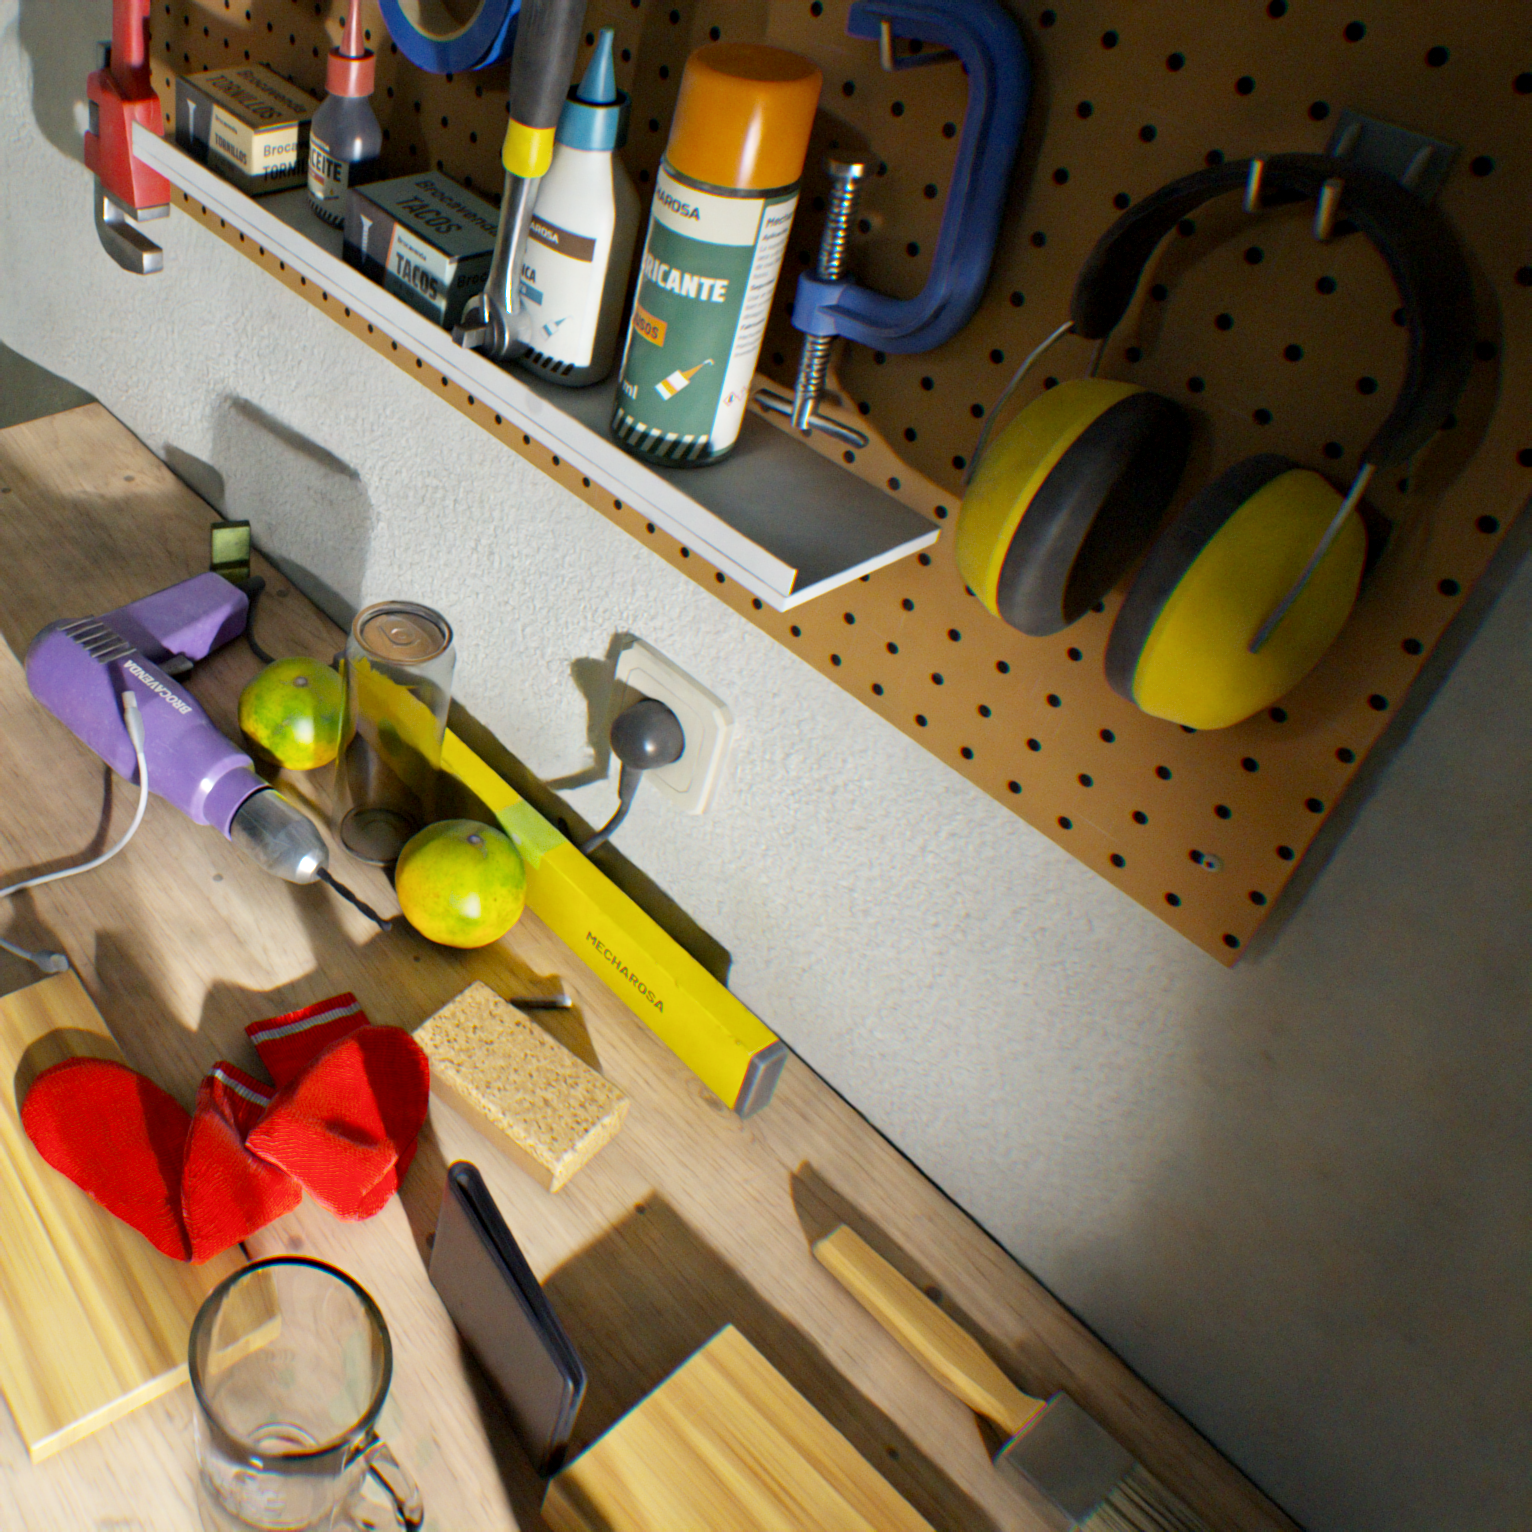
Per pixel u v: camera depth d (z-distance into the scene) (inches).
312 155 35.37
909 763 30.77
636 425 28.29
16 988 36.67
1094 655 25.52
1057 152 23.40
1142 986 27.88
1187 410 22.97
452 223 32.26
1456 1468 25.72
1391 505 21.06
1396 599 21.38
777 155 24.93
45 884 39.19
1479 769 22.07
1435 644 21.20
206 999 36.64
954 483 26.73
